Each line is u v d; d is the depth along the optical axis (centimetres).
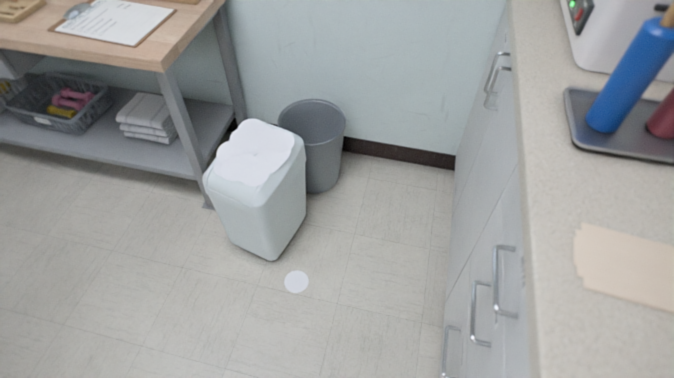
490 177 105.1
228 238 164.8
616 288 55.0
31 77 199.5
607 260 57.7
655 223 62.1
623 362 49.2
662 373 48.4
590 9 83.4
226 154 131.6
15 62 136.2
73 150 168.0
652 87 83.7
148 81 191.3
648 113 77.9
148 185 182.0
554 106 79.6
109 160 165.6
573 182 67.3
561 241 60.0
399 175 186.3
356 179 184.7
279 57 163.6
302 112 172.7
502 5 128.0
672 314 53.0
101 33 120.8
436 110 165.2
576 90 80.1
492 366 74.2
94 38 119.3
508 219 82.0
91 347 137.1
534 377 50.1
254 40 160.2
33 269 155.4
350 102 172.7
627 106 68.8
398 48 148.2
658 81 85.0
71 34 120.6
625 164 69.9
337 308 146.4
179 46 120.5
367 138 186.3
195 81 184.3
